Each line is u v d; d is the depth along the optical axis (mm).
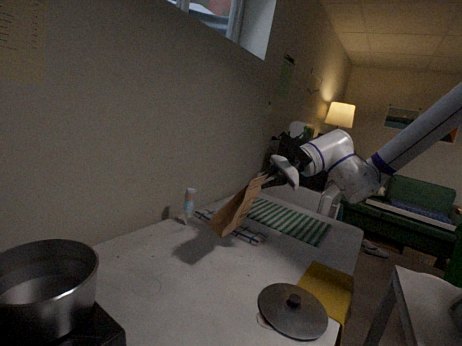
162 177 1002
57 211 690
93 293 460
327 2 1889
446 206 2948
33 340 373
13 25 504
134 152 855
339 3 1862
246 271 785
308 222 1259
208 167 1254
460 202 3102
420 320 669
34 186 625
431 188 3028
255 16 1420
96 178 763
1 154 550
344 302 718
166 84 888
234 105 1294
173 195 1089
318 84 2425
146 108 846
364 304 1855
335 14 2064
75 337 413
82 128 686
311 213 1406
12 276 468
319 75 2375
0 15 481
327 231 1194
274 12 1366
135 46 749
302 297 685
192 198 958
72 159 686
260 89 1478
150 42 787
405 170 3383
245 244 945
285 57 1640
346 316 740
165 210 1072
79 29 611
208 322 572
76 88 644
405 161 745
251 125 1510
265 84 1513
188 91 989
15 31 510
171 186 1062
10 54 515
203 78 1041
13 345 365
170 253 800
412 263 2636
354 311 1762
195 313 590
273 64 1528
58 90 611
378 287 2100
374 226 2906
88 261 512
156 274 694
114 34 686
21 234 629
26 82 552
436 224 2583
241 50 1209
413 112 3268
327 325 613
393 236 2812
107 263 697
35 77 563
